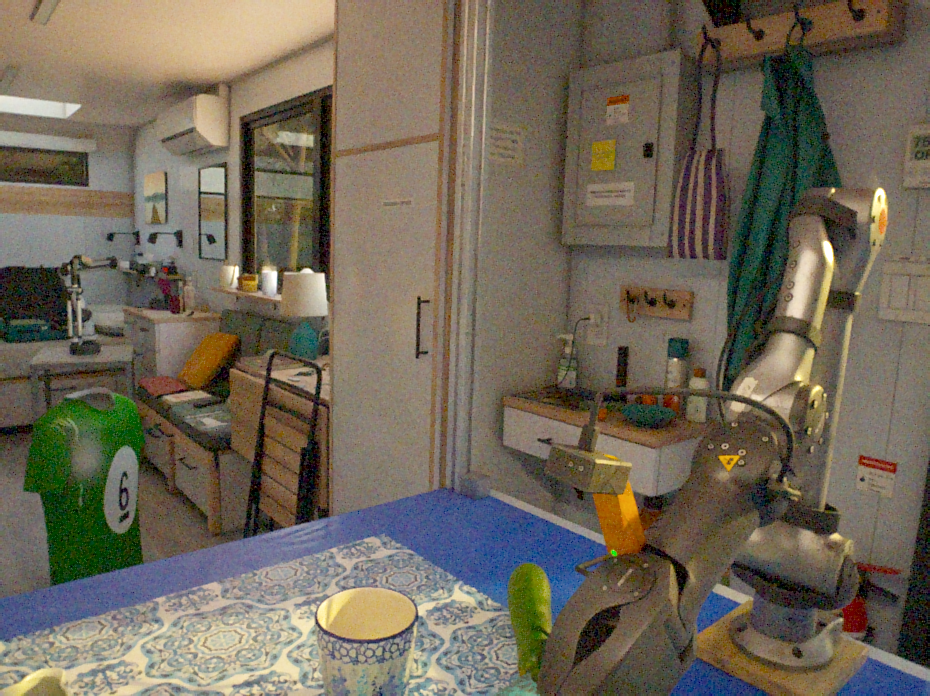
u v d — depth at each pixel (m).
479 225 1.120
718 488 0.513
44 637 0.689
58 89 3.974
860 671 0.680
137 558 2.415
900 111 1.249
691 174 1.467
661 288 1.700
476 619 0.770
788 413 0.548
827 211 0.613
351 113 1.892
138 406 3.626
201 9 2.557
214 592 0.804
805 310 0.580
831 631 0.691
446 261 1.636
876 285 1.309
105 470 2.181
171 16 2.641
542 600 0.736
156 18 2.665
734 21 1.488
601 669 0.431
